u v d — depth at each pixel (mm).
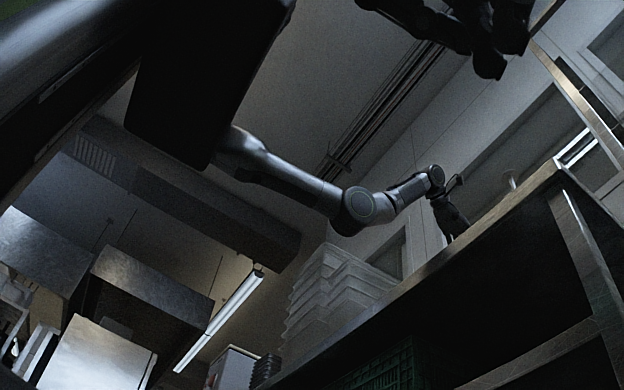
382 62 2927
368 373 1003
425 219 2369
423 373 870
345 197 982
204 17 561
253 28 564
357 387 1016
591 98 844
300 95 3186
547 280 842
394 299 945
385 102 2914
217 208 3684
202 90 637
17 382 78
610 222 715
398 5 231
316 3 2719
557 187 675
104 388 2957
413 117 3174
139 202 4197
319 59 2978
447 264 843
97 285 4209
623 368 422
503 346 1026
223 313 4585
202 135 693
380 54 2891
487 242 791
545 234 758
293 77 3096
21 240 3594
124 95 3378
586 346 496
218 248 4482
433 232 2229
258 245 3902
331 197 977
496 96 2263
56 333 2938
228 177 3812
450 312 951
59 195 4327
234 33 572
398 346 954
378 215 1023
